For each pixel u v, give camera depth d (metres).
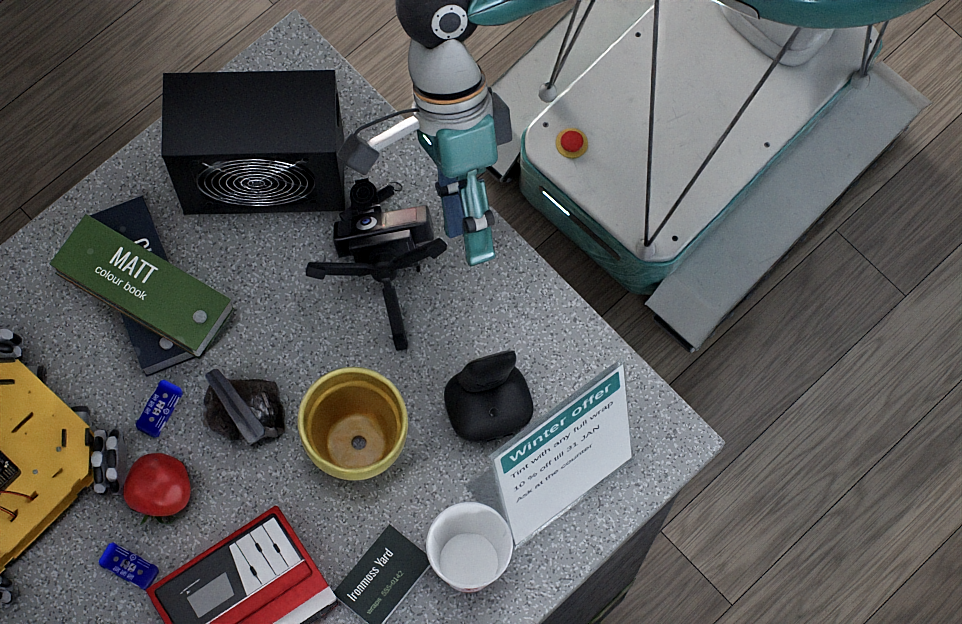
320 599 1.691
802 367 2.779
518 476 1.626
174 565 1.737
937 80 2.940
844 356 2.786
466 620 1.726
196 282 1.770
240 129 1.720
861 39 2.714
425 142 1.566
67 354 1.802
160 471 1.699
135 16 2.946
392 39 2.943
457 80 1.492
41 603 1.723
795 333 2.797
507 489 1.632
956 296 2.822
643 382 1.805
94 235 1.783
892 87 2.762
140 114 2.891
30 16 2.942
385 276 1.779
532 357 1.811
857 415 2.757
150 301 1.762
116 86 2.906
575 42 2.774
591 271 2.822
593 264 2.826
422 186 1.868
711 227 2.645
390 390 1.702
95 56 2.922
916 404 2.764
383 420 1.760
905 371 2.781
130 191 1.859
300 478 1.766
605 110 2.668
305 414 1.698
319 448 1.727
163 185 1.862
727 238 2.676
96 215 1.820
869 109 2.748
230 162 1.742
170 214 1.852
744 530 2.696
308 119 1.725
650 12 2.721
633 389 1.803
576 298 1.832
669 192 2.628
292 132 1.720
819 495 2.715
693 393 2.762
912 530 2.702
